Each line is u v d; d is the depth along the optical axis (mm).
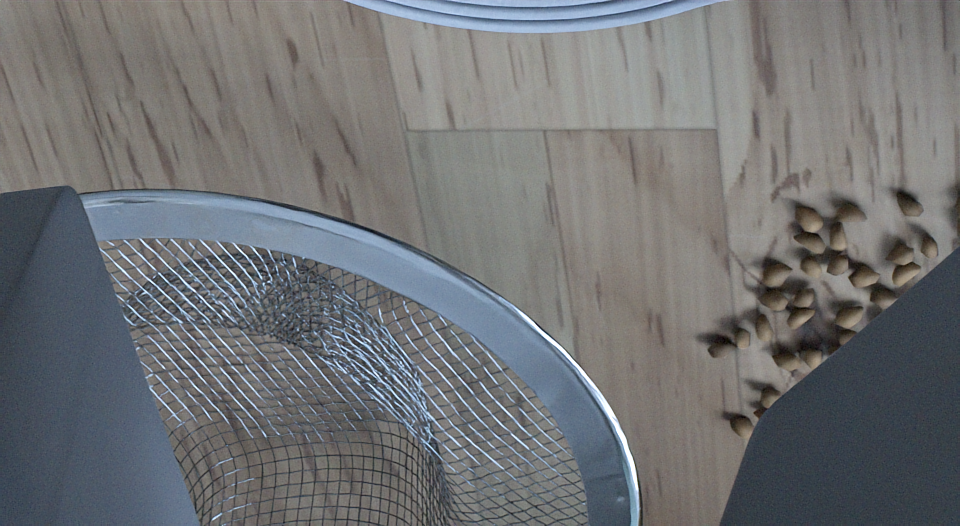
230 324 371
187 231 321
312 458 388
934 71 305
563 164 332
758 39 309
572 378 322
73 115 349
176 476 199
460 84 327
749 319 343
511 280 350
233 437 389
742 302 341
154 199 319
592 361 357
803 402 137
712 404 357
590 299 349
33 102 350
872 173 319
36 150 356
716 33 310
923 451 132
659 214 334
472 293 316
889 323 142
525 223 342
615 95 322
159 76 340
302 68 333
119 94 344
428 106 331
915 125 312
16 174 360
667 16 310
